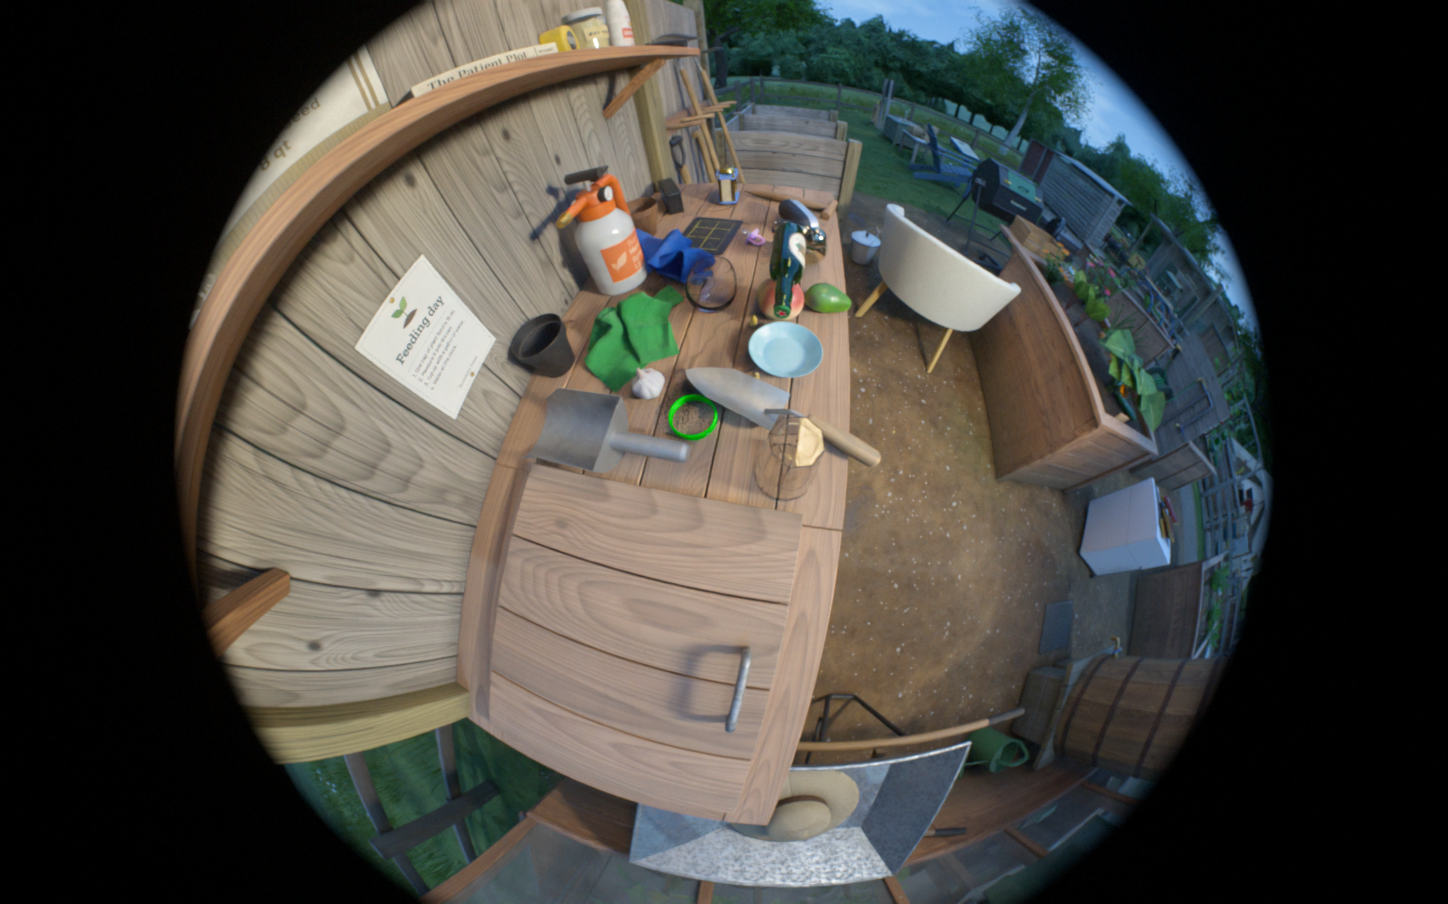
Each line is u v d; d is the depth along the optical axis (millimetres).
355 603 169
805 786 500
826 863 306
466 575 390
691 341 513
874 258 1875
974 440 1344
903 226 975
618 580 362
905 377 1494
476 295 337
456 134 152
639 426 462
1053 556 1064
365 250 133
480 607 369
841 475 418
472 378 374
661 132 629
